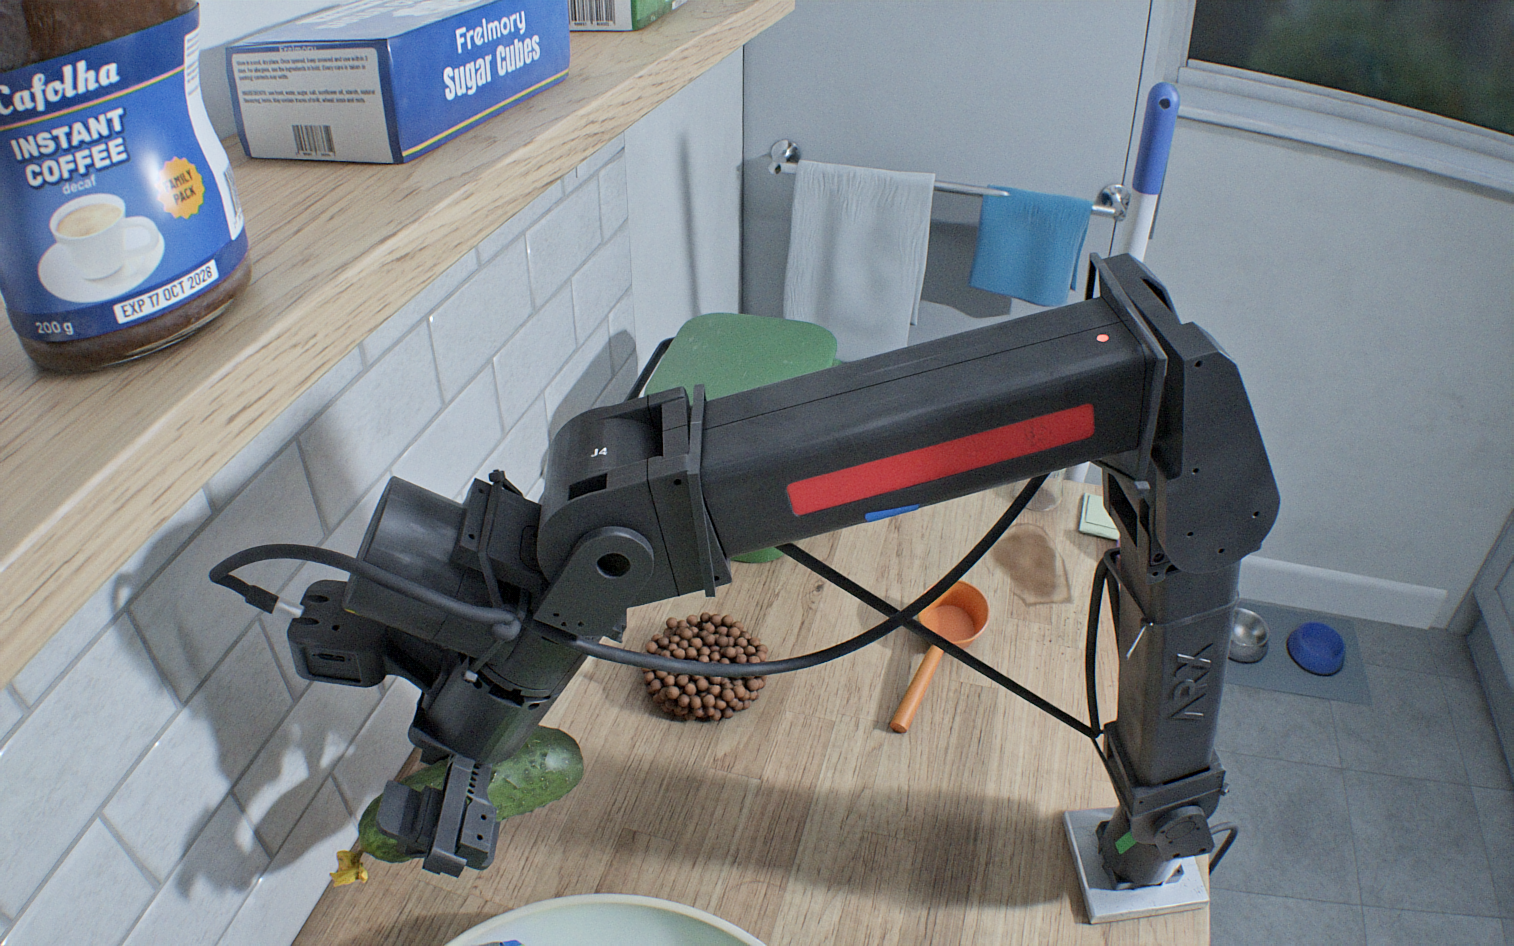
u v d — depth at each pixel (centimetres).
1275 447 188.8
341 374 56.3
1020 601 85.7
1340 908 144.5
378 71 34.4
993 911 61.0
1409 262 156.4
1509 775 162.3
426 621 38.9
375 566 36.8
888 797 69.2
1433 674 187.7
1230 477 35.7
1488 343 158.6
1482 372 162.3
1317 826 159.4
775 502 36.8
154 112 21.8
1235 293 173.1
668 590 38.7
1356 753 172.4
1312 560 201.3
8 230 21.1
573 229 85.1
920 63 120.9
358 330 29.7
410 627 39.3
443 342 67.3
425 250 32.6
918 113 125.2
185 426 22.8
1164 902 59.3
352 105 35.7
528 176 38.9
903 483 36.8
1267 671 192.1
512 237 74.4
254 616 51.5
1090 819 65.4
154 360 24.5
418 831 42.2
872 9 118.4
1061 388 34.6
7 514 18.9
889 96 125.0
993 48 116.7
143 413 22.2
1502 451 169.6
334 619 43.1
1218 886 151.7
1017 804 68.2
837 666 79.9
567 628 38.7
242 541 49.6
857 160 131.8
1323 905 145.5
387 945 58.7
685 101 108.9
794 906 62.0
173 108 22.4
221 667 49.1
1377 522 190.1
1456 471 176.3
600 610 38.2
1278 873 152.3
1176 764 50.8
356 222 32.0
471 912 61.2
